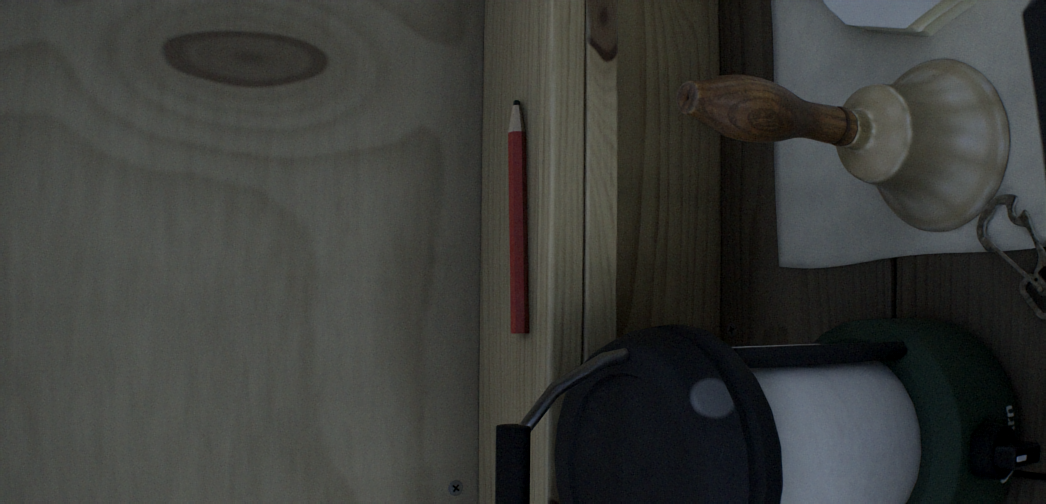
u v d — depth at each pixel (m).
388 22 0.486
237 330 0.447
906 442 0.382
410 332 0.492
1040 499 0.401
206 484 0.438
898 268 0.476
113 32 0.416
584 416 0.384
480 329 0.509
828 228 0.516
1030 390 0.409
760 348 0.359
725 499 0.320
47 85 0.401
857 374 0.384
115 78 0.417
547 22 0.426
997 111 0.418
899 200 0.451
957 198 0.431
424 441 0.496
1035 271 0.399
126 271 0.420
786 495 0.347
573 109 0.428
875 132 0.414
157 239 0.428
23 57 0.395
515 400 0.479
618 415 0.366
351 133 0.476
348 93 0.475
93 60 0.411
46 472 0.400
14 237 0.394
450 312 0.504
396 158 0.489
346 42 0.475
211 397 0.440
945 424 0.385
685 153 0.573
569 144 0.427
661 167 0.564
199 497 0.436
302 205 0.464
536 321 0.431
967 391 0.394
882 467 0.370
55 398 0.403
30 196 0.398
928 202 0.438
